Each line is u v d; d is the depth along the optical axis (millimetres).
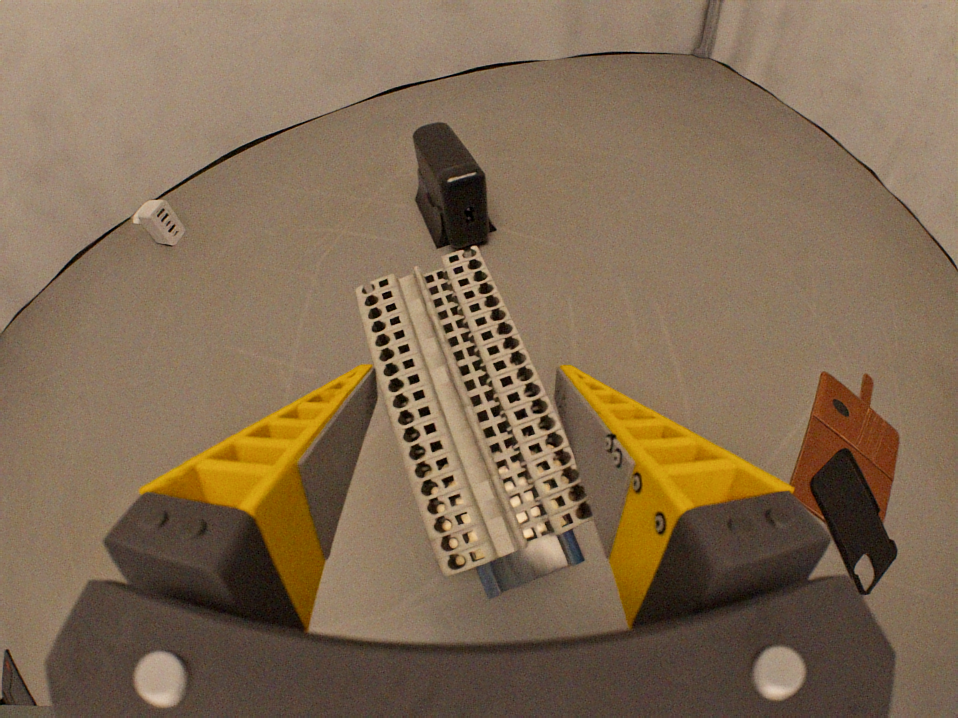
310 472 68
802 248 319
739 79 551
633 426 80
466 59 510
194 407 265
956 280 304
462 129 423
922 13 149
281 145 448
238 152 486
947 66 167
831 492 205
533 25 483
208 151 442
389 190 370
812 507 204
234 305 312
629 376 262
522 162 382
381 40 432
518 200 351
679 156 390
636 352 270
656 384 258
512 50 521
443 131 291
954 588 139
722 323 279
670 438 73
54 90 203
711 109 462
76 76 216
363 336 287
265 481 54
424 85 502
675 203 347
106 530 212
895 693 114
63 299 357
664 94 479
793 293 292
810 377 252
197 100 372
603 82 493
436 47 468
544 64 532
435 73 506
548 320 286
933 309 279
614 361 268
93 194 358
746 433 236
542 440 108
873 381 243
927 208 338
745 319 280
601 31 530
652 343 273
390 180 378
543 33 498
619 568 70
